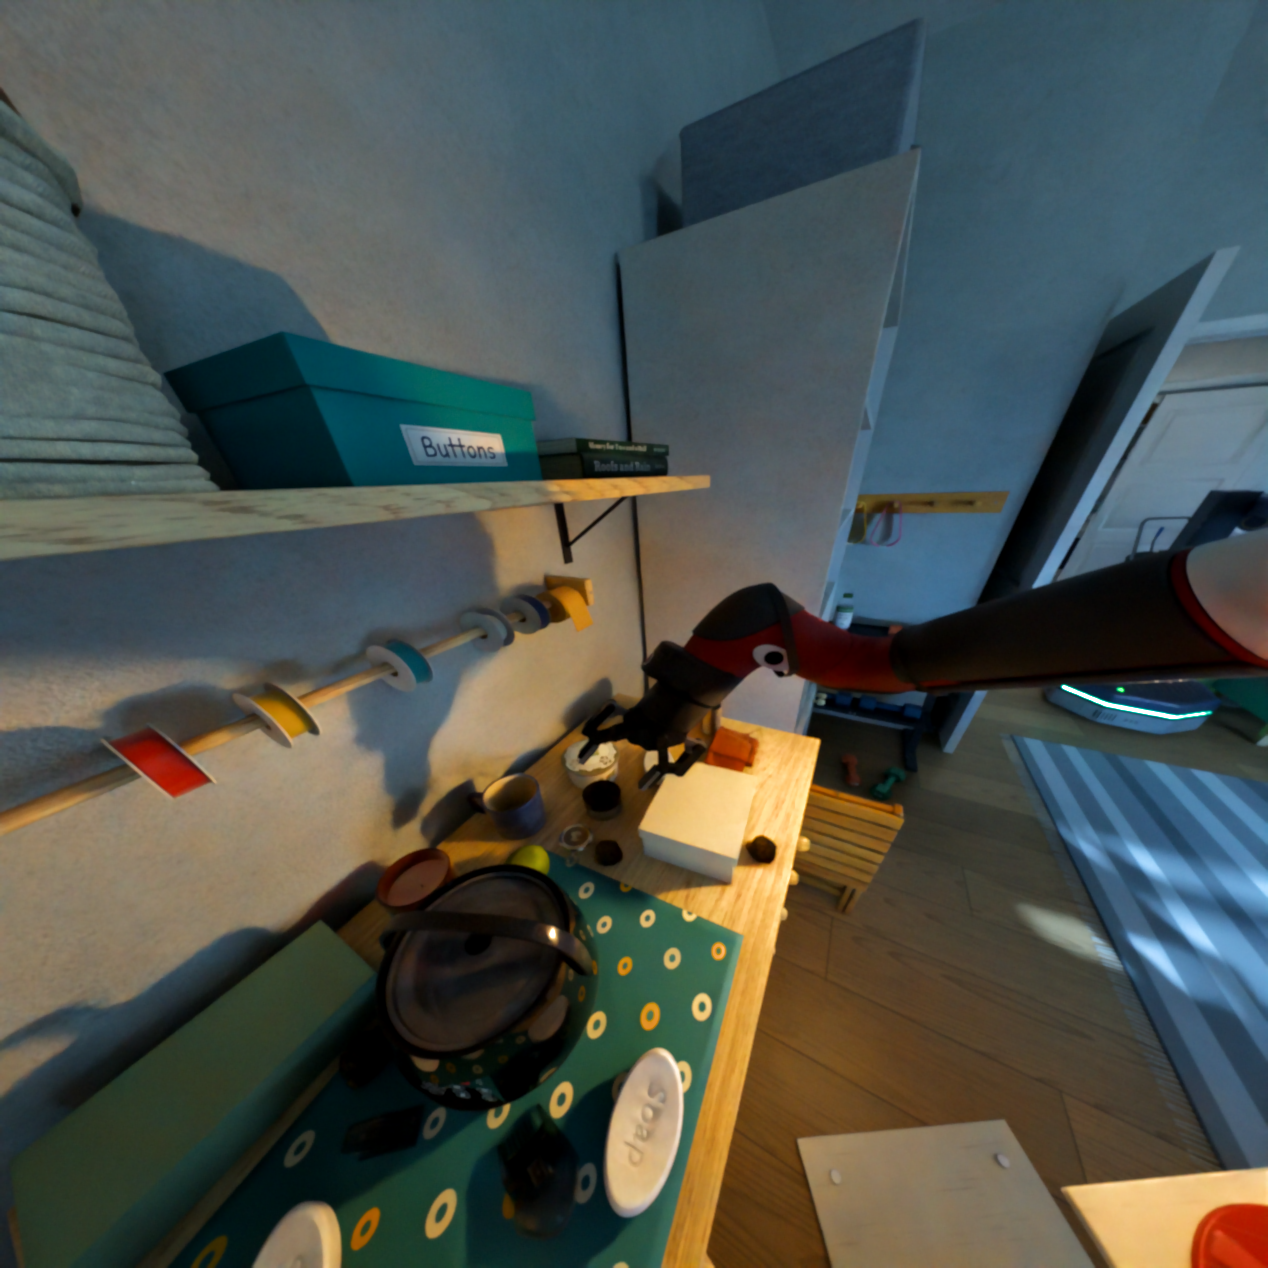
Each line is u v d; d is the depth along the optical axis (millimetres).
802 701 1143
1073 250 1017
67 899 297
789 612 400
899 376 1287
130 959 334
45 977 296
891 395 1320
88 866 302
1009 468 1286
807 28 922
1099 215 974
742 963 423
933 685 337
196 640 325
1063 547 1218
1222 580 180
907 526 1496
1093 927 1086
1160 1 814
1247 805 1435
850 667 404
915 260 1143
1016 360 1158
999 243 1062
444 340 443
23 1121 302
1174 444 2791
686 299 623
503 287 490
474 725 612
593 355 656
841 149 550
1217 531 1522
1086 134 926
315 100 315
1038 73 913
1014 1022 908
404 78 360
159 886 339
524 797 635
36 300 129
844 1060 861
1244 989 943
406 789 532
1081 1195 318
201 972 379
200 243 282
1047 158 965
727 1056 356
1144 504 3006
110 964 324
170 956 356
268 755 387
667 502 817
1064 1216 672
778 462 687
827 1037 897
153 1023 357
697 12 688
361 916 487
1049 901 1155
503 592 602
